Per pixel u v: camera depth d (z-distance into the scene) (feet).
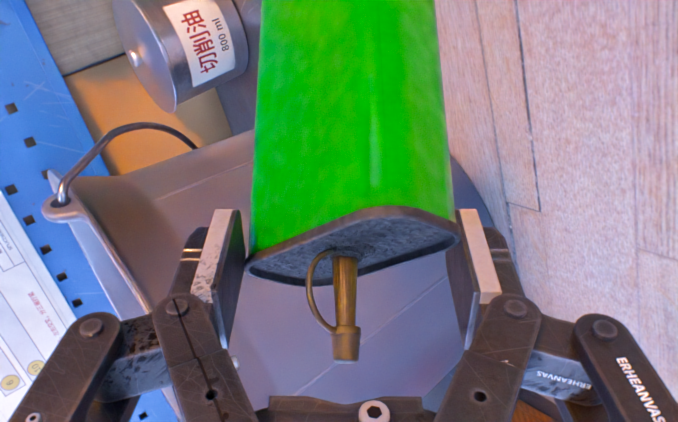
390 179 0.482
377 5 0.555
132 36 1.904
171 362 0.409
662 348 1.097
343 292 0.541
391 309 1.153
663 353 1.101
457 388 0.368
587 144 1.017
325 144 0.542
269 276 0.636
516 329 0.428
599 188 1.041
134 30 1.857
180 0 1.811
